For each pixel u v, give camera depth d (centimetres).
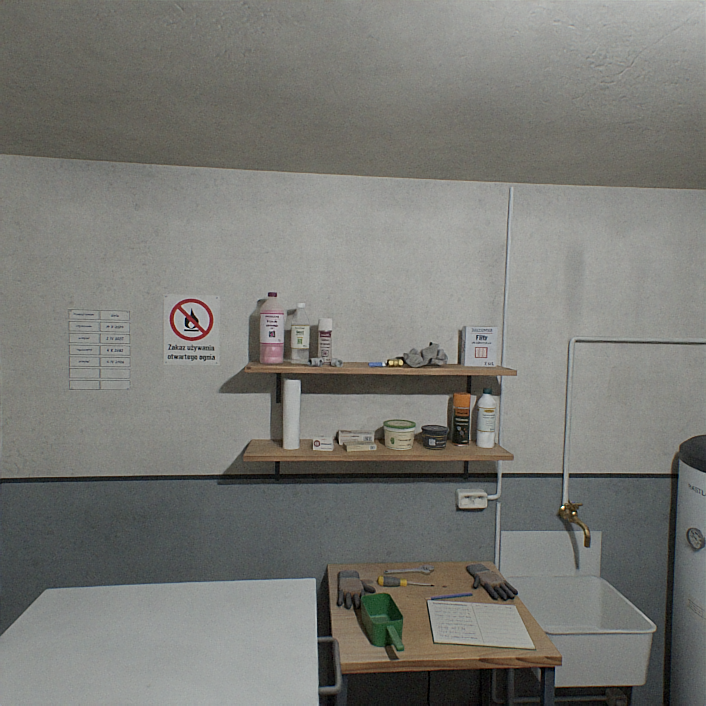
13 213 176.8
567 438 197.2
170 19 91.7
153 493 187.2
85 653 93.5
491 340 185.0
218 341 185.7
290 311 187.7
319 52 101.0
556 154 159.2
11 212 176.8
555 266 196.0
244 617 104.4
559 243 195.6
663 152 156.7
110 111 134.2
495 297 194.6
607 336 196.6
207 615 104.9
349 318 189.9
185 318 184.0
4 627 185.5
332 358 171.7
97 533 186.3
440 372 171.7
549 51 99.3
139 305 182.6
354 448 175.4
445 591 177.8
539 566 202.6
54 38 99.9
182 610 106.6
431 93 117.9
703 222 200.3
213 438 188.0
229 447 188.8
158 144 158.7
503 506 200.2
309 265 187.2
